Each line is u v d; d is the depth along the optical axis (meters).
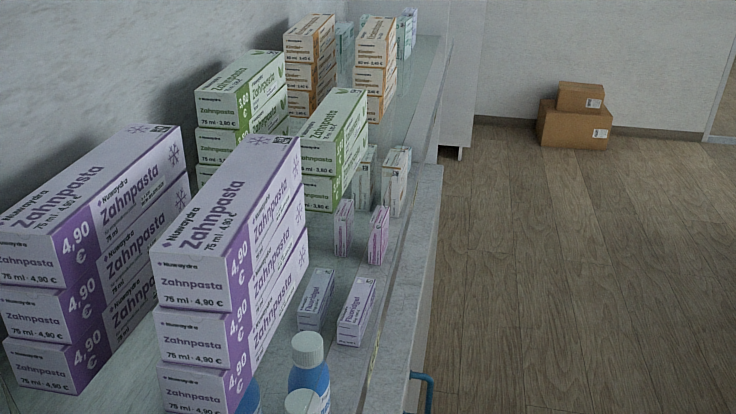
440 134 2.969
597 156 3.103
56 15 0.412
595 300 1.977
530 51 3.259
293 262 0.434
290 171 0.414
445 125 2.940
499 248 2.261
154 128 0.444
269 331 0.393
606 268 2.152
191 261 0.292
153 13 0.534
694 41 3.077
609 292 2.019
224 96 0.531
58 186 0.354
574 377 1.654
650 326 1.861
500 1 3.163
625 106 3.307
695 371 1.686
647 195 2.699
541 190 2.724
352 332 0.848
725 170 2.972
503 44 3.269
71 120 0.439
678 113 3.270
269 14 0.832
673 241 2.334
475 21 2.670
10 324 0.335
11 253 0.313
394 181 1.174
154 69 0.546
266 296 0.376
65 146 0.436
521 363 1.700
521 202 2.611
